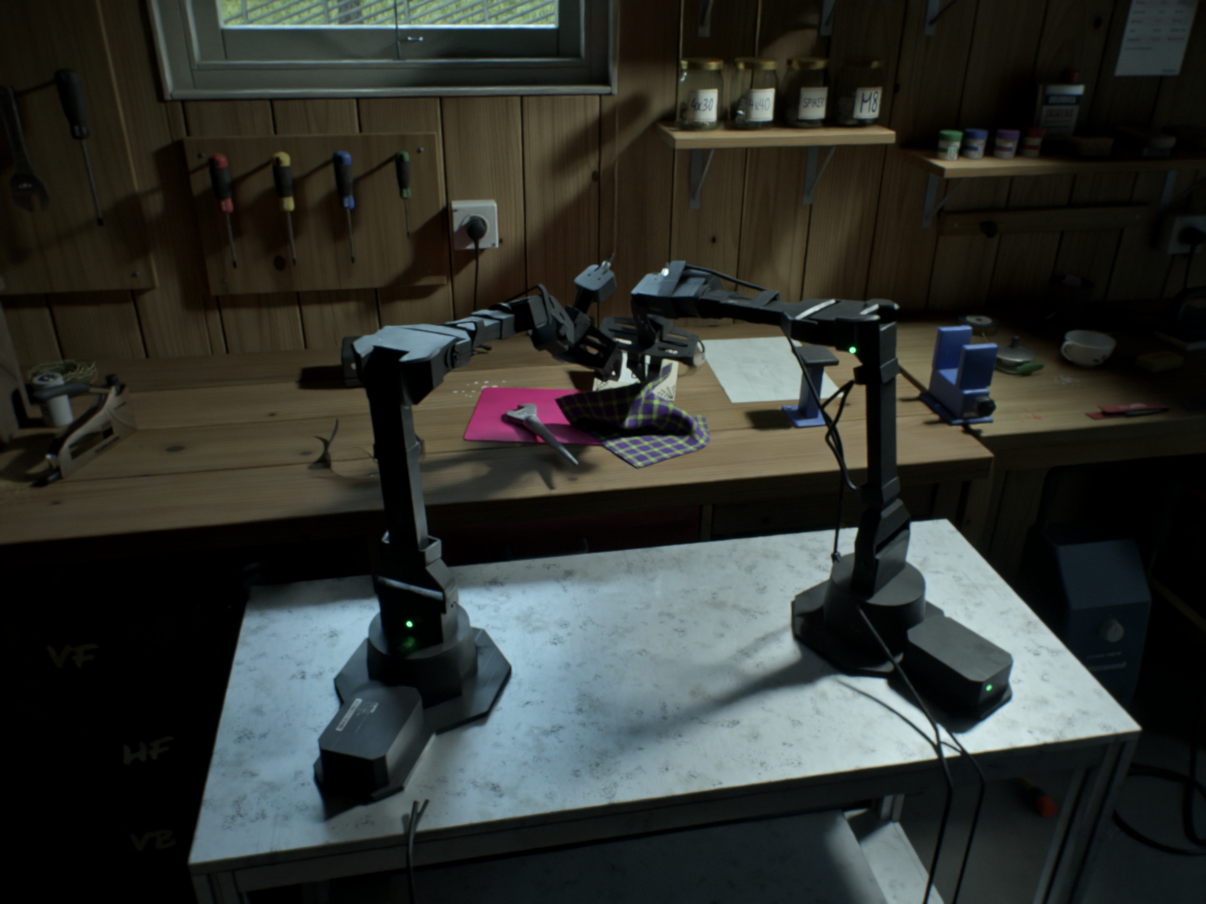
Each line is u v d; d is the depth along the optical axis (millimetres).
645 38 1815
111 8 1632
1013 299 2222
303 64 1758
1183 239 2176
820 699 1218
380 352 1041
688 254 2023
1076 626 2101
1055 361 1942
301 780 1093
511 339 2009
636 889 1590
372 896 1688
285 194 1754
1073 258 2203
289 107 1752
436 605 1156
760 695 1223
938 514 1661
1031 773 1181
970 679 1174
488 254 1942
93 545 1358
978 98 1990
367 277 1900
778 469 1538
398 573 1154
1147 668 2467
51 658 1429
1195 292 2006
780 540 1535
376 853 1038
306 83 1773
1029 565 2203
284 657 1275
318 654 1281
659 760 1125
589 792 1083
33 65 1634
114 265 1801
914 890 1713
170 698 1515
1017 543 2561
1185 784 2132
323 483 1482
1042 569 2156
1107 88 2035
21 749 1545
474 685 1219
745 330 2071
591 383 1820
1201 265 2277
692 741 1152
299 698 1208
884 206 2058
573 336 1379
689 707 1203
